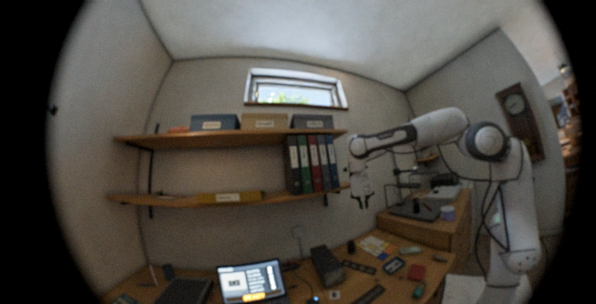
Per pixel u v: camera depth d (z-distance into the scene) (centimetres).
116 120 25.6
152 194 43.0
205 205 40.5
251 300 28.7
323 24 79.8
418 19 64.8
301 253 68.0
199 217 54.3
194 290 23.3
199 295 21.9
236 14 58.1
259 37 82.8
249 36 79.3
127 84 29.8
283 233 70.2
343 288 38.2
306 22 76.9
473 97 86.7
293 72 113.2
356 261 57.0
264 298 31.1
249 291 31.2
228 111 80.5
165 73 64.0
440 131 25.8
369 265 50.7
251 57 100.7
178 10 35.9
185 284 24.2
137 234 27.4
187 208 52.7
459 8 38.9
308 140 65.8
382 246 64.8
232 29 68.5
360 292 33.7
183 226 47.8
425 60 113.0
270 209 72.6
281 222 72.2
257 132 58.6
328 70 129.9
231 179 69.5
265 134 62.1
